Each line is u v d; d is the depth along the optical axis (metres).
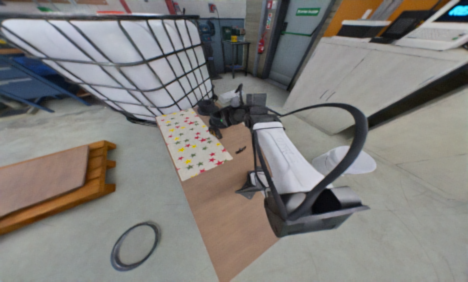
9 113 1.621
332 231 0.815
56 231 0.797
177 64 1.003
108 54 0.644
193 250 0.741
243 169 0.561
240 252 0.364
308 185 0.130
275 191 0.117
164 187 1.008
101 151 1.109
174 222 0.839
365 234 0.806
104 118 1.657
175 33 0.923
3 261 0.698
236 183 0.513
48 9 1.211
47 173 0.902
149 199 0.941
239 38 2.494
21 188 0.823
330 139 1.428
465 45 0.717
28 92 1.448
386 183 1.057
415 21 0.794
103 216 0.859
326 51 1.032
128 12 1.394
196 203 0.457
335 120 1.302
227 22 2.167
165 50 0.860
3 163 1.147
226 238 0.386
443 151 0.852
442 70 0.659
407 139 0.969
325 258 0.724
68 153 1.032
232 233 0.396
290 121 1.663
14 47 1.180
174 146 0.652
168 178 1.063
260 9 1.907
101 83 0.908
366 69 0.895
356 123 0.095
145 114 1.269
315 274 0.678
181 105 1.209
